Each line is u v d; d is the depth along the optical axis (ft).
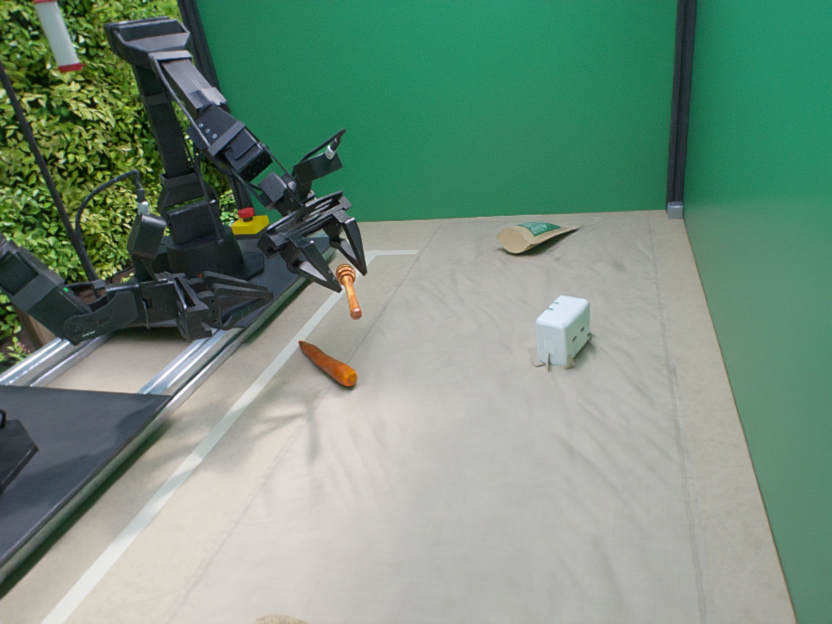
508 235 3.709
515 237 3.681
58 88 10.701
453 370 2.688
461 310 3.193
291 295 3.697
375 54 4.127
